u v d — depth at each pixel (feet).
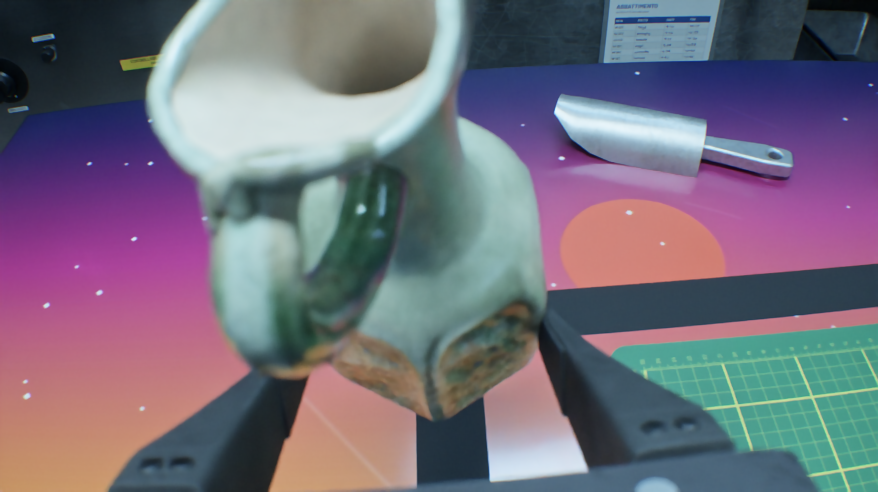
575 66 2.116
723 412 1.179
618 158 1.729
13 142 2.042
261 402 0.475
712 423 0.355
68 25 3.195
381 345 0.544
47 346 1.402
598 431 0.414
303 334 0.244
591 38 3.800
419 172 0.407
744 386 1.215
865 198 1.591
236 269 0.224
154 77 0.248
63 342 1.409
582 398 0.459
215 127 0.251
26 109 3.531
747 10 3.674
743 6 3.655
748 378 1.227
